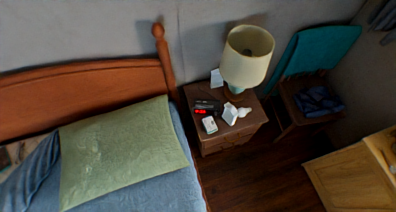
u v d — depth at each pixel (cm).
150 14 71.8
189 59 101.8
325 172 126.4
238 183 147.0
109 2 62.9
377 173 87.3
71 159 84.7
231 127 104.4
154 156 84.1
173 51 92.9
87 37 71.8
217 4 76.8
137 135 88.2
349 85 129.7
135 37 78.9
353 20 112.6
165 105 102.2
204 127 103.3
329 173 122.7
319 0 91.0
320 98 124.5
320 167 129.3
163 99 104.4
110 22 69.5
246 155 157.8
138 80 94.8
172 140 90.6
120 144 85.8
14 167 94.4
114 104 106.6
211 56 105.1
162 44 77.8
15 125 94.7
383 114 110.9
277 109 179.0
